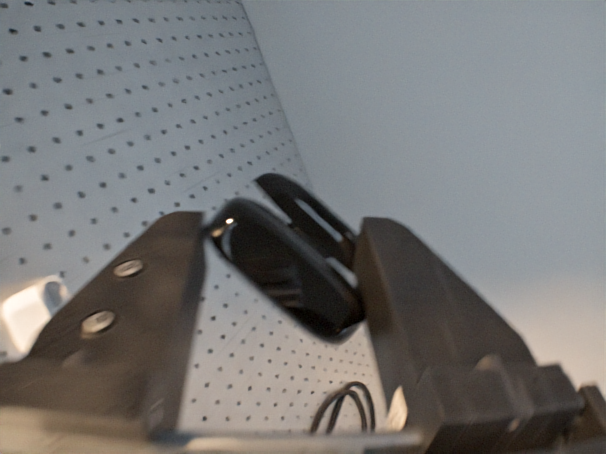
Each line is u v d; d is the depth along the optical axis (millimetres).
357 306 132
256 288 131
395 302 110
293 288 130
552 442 84
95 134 361
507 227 592
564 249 568
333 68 600
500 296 641
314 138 659
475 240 621
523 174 552
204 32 521
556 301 604
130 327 95
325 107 630
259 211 132
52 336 90
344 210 692
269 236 130
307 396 579
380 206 662
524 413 75
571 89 481
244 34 602
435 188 614
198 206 464
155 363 87
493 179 573
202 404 413
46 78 323
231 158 529
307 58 609
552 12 453
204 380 423
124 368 77
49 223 311
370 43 563
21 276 283
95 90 367
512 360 95
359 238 150
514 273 616
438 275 122
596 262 554
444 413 75
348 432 83
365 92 596
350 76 595
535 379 82
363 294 141
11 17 297
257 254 130
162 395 83
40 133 314
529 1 459
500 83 517
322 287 130
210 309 451
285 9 589
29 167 302
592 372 623
